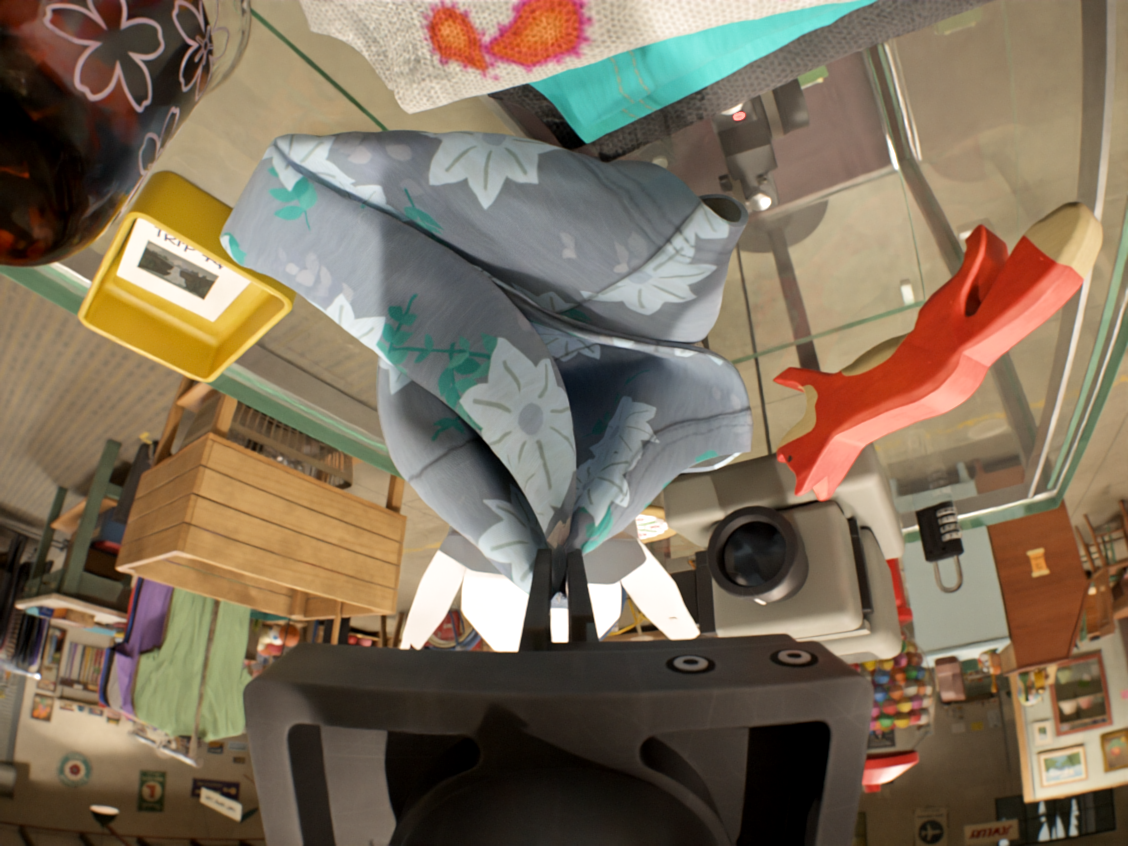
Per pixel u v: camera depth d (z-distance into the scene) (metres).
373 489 3.036
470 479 0.199
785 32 0.135
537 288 0.210
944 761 7.910
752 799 0.094
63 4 0.079
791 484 0.362
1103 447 2.540
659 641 0.113
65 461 2.859
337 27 0.145
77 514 2.805
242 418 2.024
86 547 2.325
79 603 2.197
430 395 0.212
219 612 2.042
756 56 0.142
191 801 9.836
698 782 0.089
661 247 0.167
